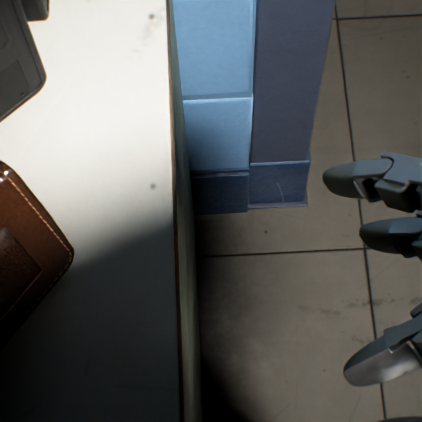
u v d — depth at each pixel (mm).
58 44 437
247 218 1350
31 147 416
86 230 400
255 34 946
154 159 413
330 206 1355
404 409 1238
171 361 376
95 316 384
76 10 445
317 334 1280
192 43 938
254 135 1155
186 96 1041
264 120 1119
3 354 379
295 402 1243
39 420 368
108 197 406
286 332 1282
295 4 898
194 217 1352
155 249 396
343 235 1337
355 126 1408
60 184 409
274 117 1113
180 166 837
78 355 378
